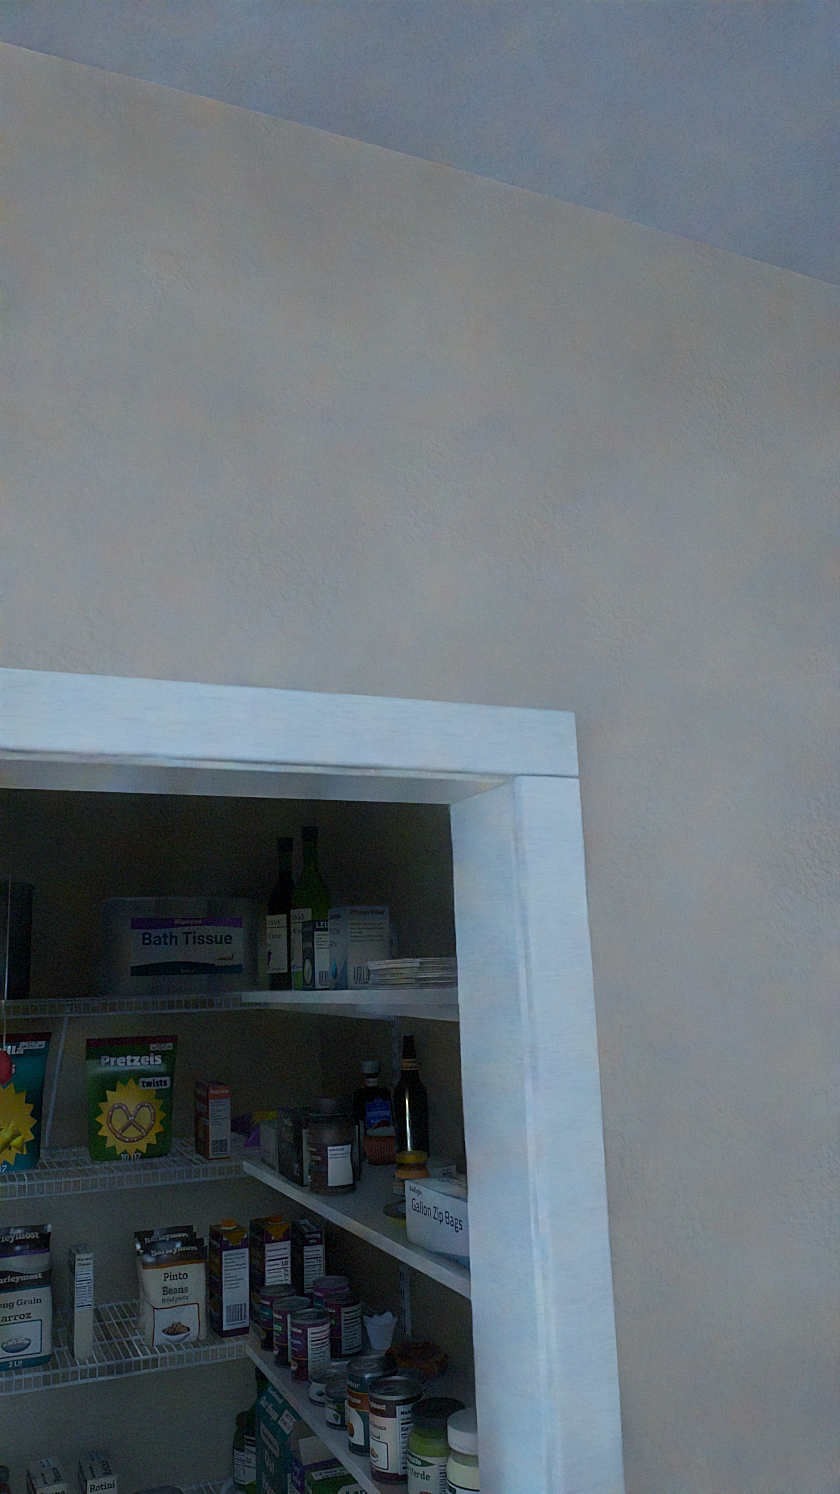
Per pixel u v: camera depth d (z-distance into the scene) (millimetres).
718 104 1042
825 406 1233
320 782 921
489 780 946
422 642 948
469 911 1010
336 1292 1937
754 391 1190
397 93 998
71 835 2446
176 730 826
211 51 939
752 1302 940
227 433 915
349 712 889
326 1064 2529
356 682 914
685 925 997
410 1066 1860
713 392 1163
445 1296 1882
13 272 867
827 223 1198
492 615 984
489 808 983
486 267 1071
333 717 882
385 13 923
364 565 941
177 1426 2265
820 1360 956
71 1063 2341
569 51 974
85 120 924
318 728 874
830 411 1235
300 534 922
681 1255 922
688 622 1077
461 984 1017
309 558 921
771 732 1091
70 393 865
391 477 972
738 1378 919
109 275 902
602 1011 942
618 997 951
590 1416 841
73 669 819
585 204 1142
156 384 898
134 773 853
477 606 979
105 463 865
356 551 941
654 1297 903
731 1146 966
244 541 900
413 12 925
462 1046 1008
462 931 1021
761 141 1087
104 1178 2317
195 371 915
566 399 1076
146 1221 2332
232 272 951
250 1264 2126
